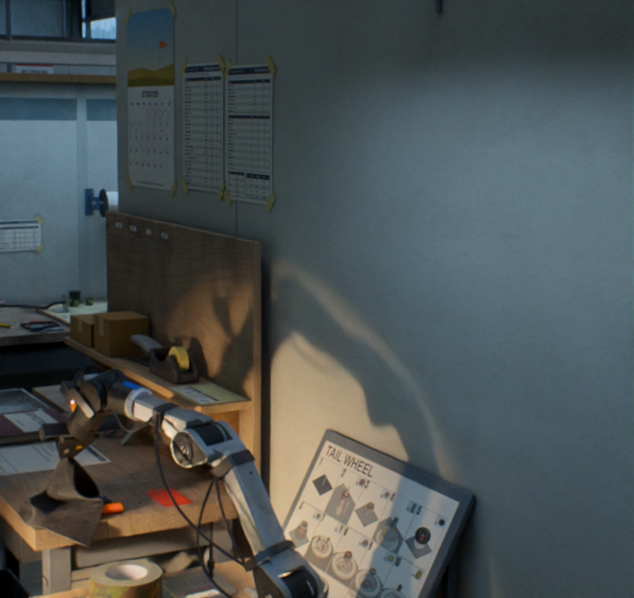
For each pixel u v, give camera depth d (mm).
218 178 2693
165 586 2367
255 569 1963
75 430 2273
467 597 1974
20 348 4940
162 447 2910
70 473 2355
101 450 2879
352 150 2199
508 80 1805
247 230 2587
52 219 5683
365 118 2155
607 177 1637
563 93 1702
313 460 2316
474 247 1902
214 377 2673
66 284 5754
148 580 2261
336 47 2226
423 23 1984
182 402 2538
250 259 2485
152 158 3018
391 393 2135
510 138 1809
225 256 2587
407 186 2053
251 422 2526
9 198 5574
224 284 2600
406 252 2067
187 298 2775
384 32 2085
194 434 2031
